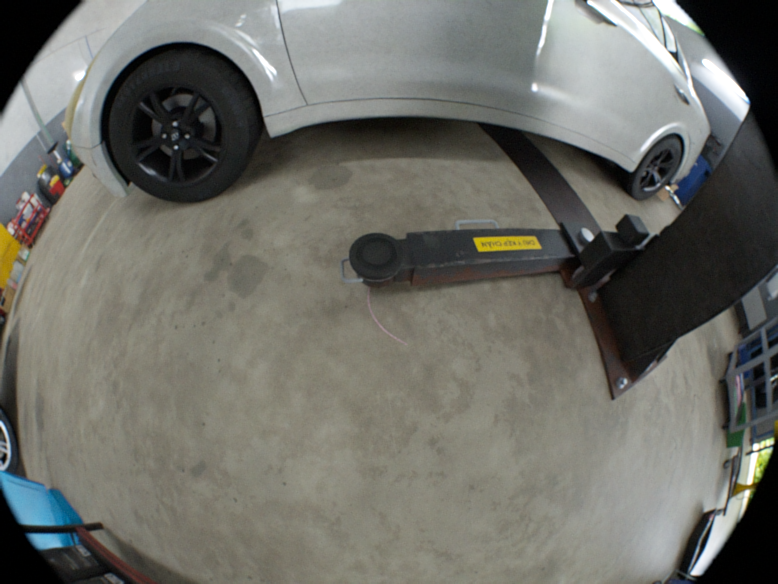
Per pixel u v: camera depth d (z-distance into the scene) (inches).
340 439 17.81
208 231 27.60
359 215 28.07
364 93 22.10
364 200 29.27
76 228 34.13
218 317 22.22
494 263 20.40
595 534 10.83
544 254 20.73
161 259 25.82
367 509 15.17
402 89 21.90
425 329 22.01
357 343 21.40
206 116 20.87
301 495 15.48
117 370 18.56
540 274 24.93
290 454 17.04
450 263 19.88
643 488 11.66
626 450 14.93
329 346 21.24
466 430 18.05
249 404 18.69
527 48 14.51
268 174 32.56
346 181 31.07
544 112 23.14
